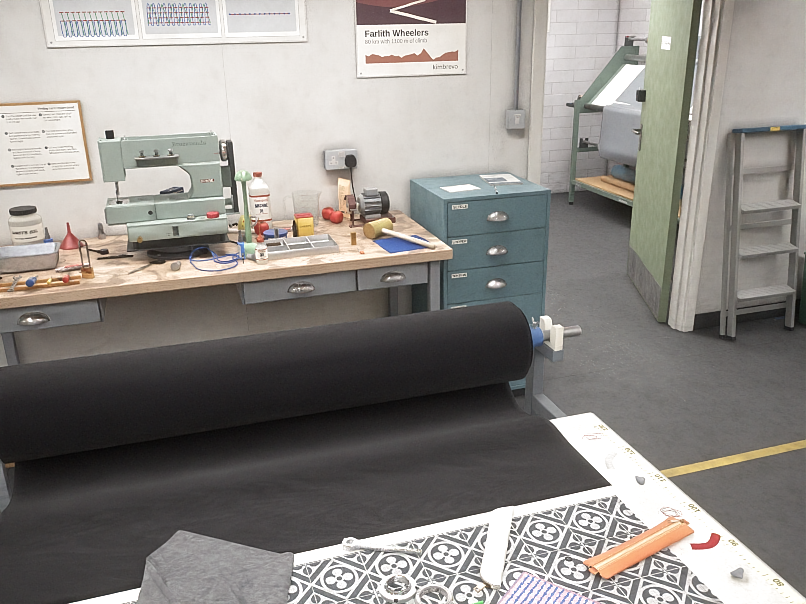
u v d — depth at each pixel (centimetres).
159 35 301.3
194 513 135.0
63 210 312.4
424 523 131.5
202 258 288.4
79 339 331.7
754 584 116.3
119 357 148.8
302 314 359.8
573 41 731.4
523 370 169.6
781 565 249.2
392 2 324.6
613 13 734.5
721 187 409.9
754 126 403.4
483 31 341.6
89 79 299.5
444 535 128.3
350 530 130.0
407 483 142.9
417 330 162.2
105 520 133.2
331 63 325.8
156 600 112.1
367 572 120.0
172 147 279.4
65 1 287.7
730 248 425.6
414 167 352.8
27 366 145.4
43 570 121.7
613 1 730.4
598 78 696.3
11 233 295.1
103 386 142.9
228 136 322.7
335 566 121.4
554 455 151.2
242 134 324.2
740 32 382.1
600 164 785.0
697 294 429.2
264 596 113.9
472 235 323.8
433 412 173.4
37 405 139.1
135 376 145.0
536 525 130.4
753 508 278.1
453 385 165.9
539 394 188.8
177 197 290.1
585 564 119.4
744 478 296.2
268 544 126.9
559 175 774.6
